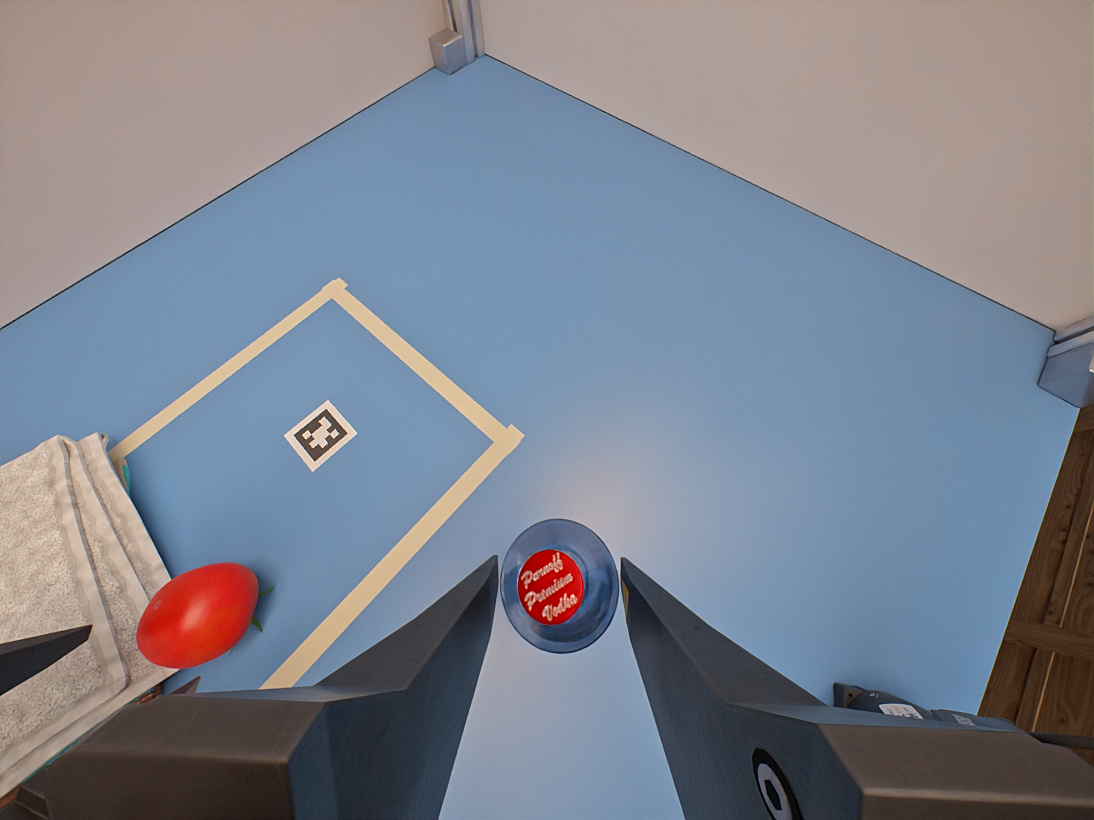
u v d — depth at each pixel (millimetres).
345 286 394
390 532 295
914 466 305
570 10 440
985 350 346
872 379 337
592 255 403
